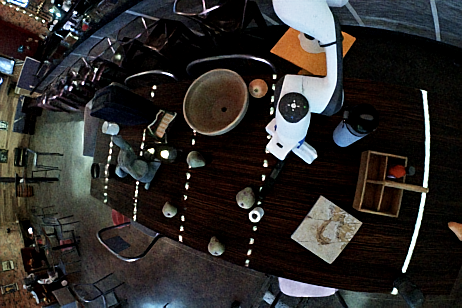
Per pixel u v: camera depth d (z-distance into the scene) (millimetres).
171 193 867
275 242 637
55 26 3583
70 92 2381
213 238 716
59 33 3994
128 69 1613
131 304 2263
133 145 1025
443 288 273
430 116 394
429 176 391
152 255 2076
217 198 759
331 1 391
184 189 835
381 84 494
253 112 720
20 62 4515
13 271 3612
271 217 655
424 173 403
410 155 436
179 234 830
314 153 481
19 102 5949
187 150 845
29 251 4280
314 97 375
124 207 1028
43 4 2781
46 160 4702
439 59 805
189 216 812
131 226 2277
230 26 1002
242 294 1535
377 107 504
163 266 1987
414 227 402
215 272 1684
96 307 2861
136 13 1494
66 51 1808
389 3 747
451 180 337
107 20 1323
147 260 2113
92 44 2048
